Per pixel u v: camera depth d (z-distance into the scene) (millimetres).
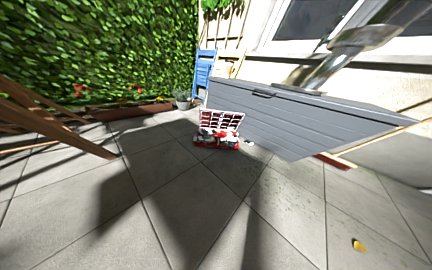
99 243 323
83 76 920
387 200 595
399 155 678
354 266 354
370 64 567
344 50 413
